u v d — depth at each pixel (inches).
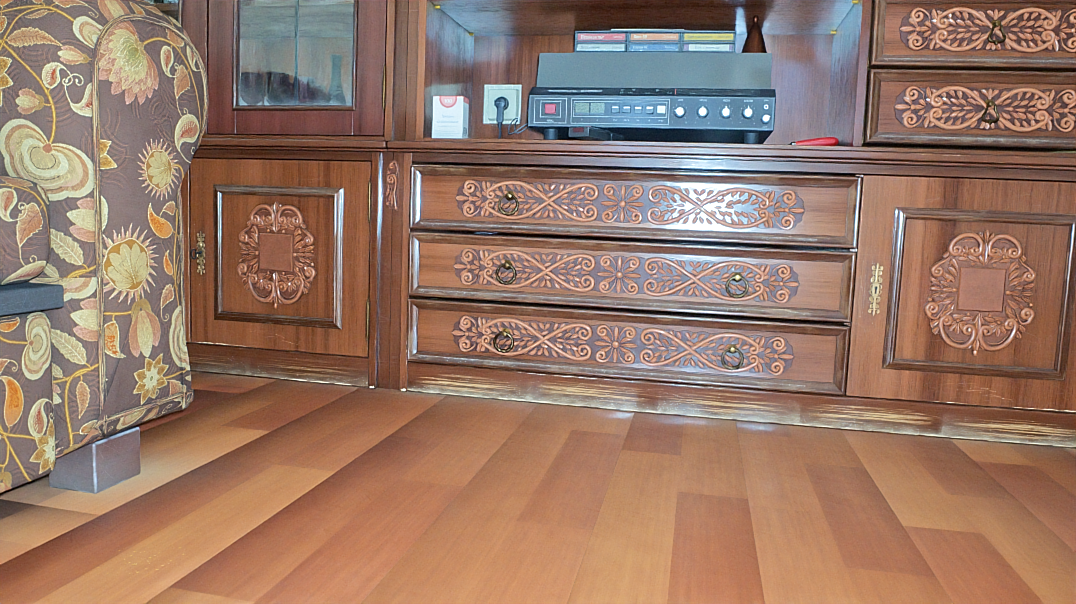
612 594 31.84
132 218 38.65
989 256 55.12
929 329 56.62
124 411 39.51
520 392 63.85
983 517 41.53
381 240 65.42
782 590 32.63
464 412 59.93
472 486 43.87
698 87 61.19
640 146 58.66
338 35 80.78
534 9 67.02
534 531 37.96
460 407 61.41
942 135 57.19
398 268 65.34
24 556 32.64
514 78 77.95
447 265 63.82
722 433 56.69
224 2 68.73
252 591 30.80
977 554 36.71
